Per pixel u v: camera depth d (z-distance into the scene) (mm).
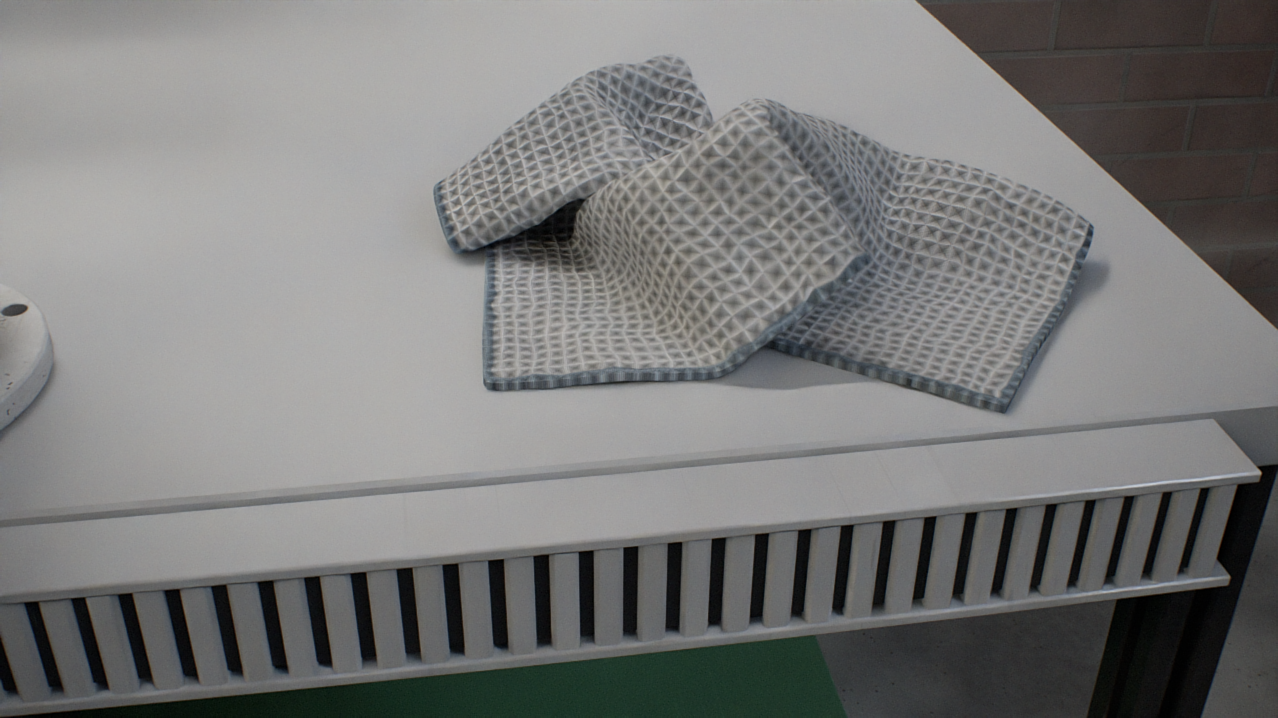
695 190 453
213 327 476
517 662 404
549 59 708
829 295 446
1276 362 462
